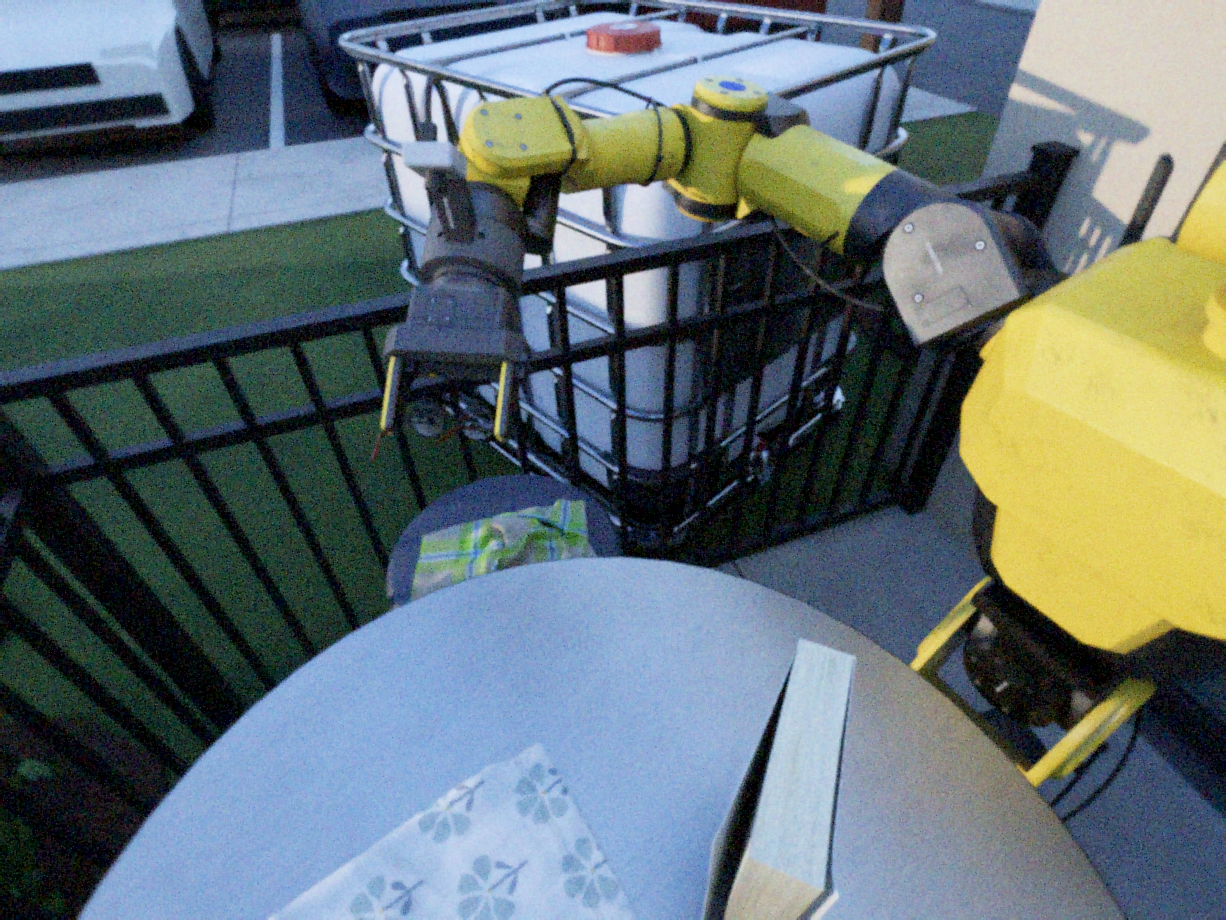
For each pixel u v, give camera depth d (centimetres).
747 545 181.8
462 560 97.8
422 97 162.3
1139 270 47.8
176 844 44.0
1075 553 49.3
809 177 62.6
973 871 41.6
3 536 89.0
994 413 49.7
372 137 180.8
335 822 44.7
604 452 175.0
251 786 46.7
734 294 143.0
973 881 41.2
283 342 98.2
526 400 192.6
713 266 132.4
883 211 58.5
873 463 181.4
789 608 56.6
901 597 181.2
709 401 142.7
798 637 54.5
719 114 64.7
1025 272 52.4
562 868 41.9
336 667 53.5
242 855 43.4
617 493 178.9
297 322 98.3
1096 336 44.1
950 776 45.9
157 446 102.4
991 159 151.5
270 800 45.9
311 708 50.9
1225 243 37.1
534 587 58.9
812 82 126.6
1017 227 57.7
